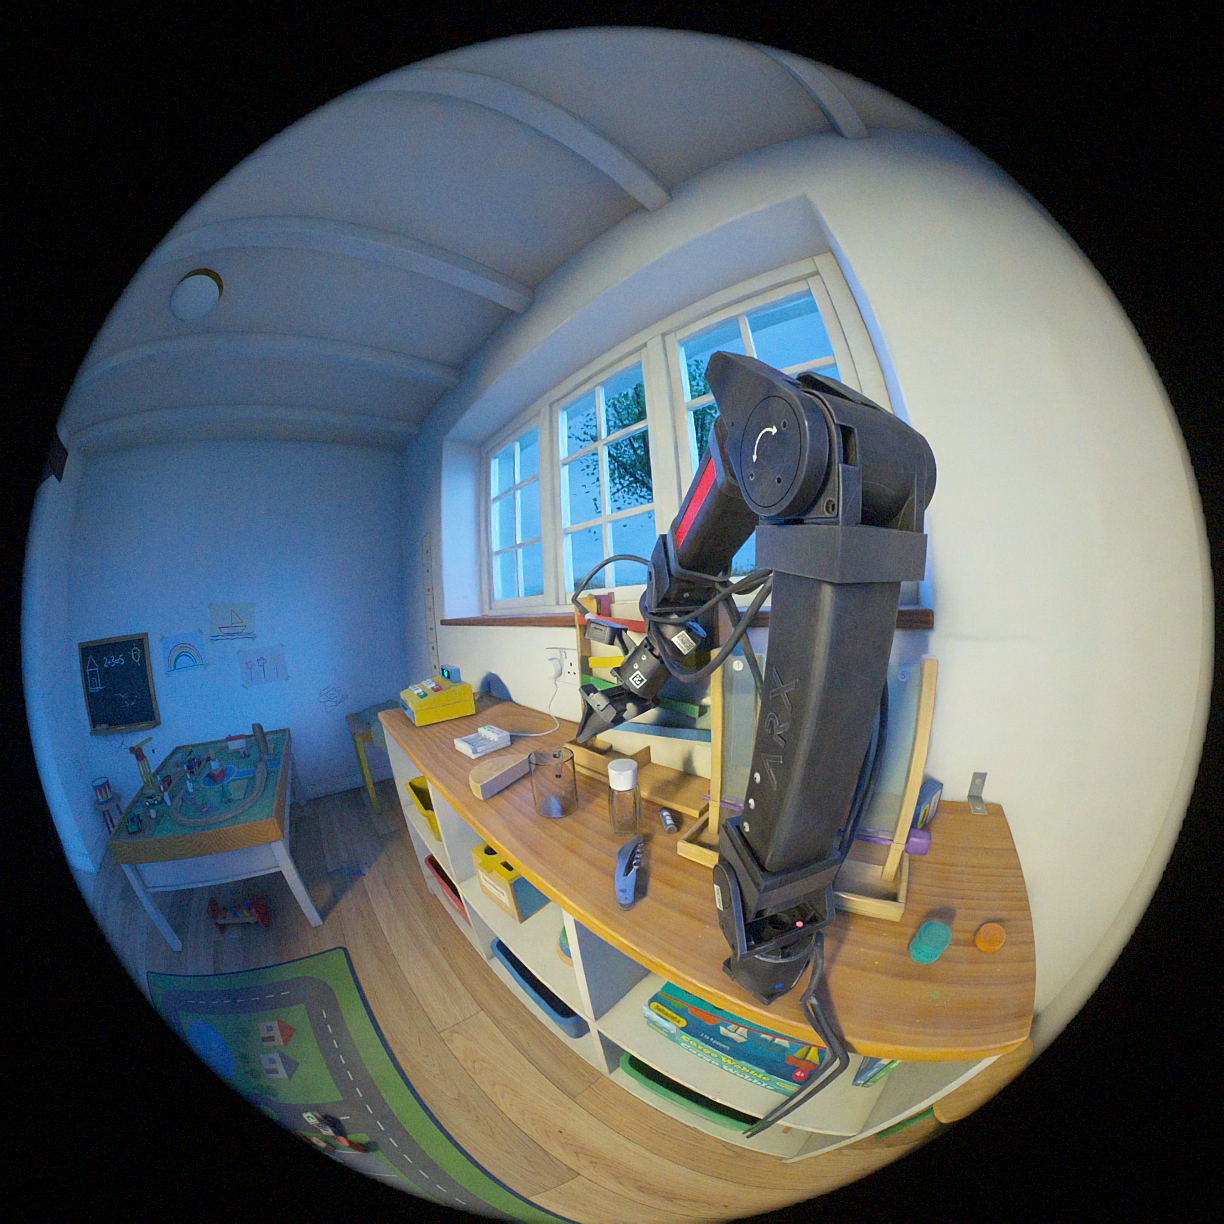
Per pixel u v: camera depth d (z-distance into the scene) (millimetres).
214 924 414
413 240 541
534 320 902
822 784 152
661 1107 280
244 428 1087
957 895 187
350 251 453
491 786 515
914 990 118
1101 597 175
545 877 334
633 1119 276
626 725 591
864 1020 114
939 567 358
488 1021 544
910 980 129
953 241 169
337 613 1753
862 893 240
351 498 1770
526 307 915
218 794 709
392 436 1764
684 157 371
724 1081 216
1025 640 275
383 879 1053
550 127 243
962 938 138
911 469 110
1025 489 249
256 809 714
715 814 386
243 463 1204
